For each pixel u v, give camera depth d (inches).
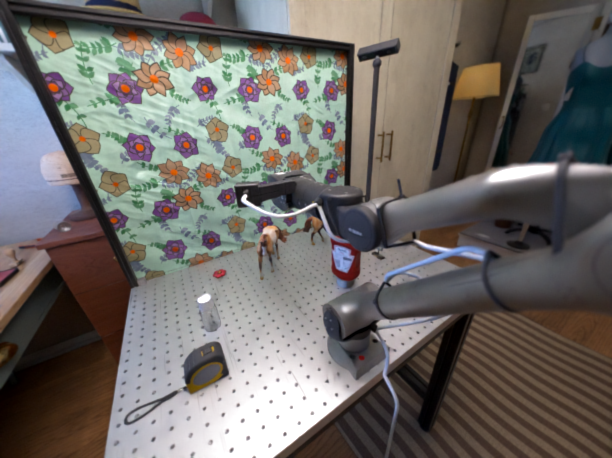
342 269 23.80
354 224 11.74
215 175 28.12
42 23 17.68
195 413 14.66
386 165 55.99
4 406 44.41
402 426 37.67
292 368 16.97
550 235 79.49
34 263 35.30
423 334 18.93
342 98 33.73
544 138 69.79
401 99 51.54
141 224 25.77
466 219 7.96
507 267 7.13
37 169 42.69
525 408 38.91
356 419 38.83
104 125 21.44
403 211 9.88
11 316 26.04
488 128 112.45
